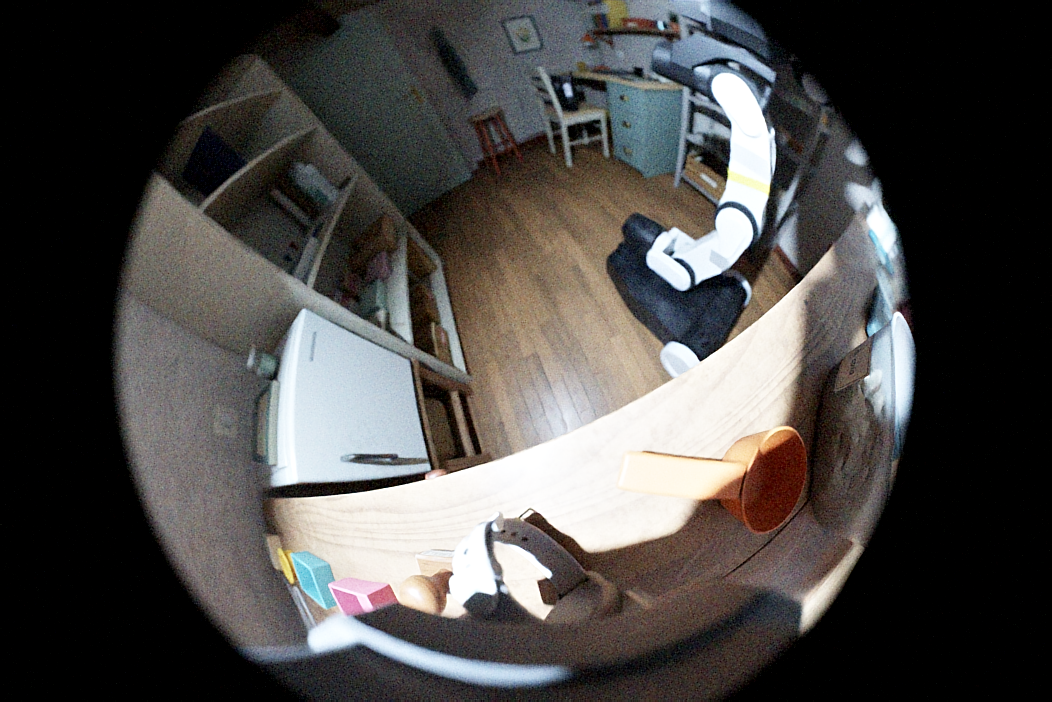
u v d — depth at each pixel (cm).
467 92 114.9
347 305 85.7
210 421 20.7
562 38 74.5
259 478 30.2
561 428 94.8
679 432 10.5
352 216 93.2
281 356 35.0
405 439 53.3
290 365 30.9
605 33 53.2
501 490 12.9
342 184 68.5
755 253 74.2
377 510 15.0
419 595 6.8
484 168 190.7
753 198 25.8
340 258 98.5
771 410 8.2
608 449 11.7
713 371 10.7
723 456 8.9
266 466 27.2
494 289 130.4
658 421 11.2
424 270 138.7
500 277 131.9
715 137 63.6
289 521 19.1
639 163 115.5
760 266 77.9
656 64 17.1
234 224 31.7
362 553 13.9
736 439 8.9
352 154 120.2
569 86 90.0
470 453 90.2
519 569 10.6
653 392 11.9
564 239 126.5
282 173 49.8
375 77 69.4
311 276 40.5
